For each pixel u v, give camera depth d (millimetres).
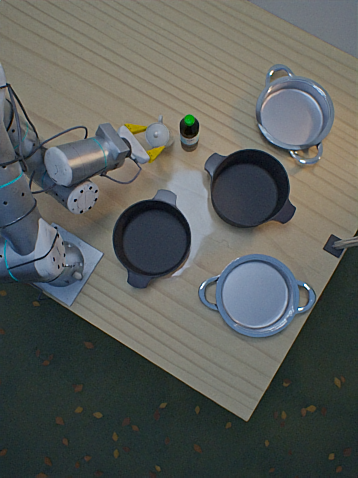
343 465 1977
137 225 1224
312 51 1284
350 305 2073
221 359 1173
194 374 1170
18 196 718
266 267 1193
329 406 2013
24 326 2111
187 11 1315
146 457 2010
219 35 1301
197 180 1243
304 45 1287
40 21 1327
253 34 1298
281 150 1246
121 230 1188
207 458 2000
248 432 2010
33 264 790
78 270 1185
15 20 1330
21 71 1307
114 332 1192
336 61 1277
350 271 2094
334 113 1256
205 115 1268
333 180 1229
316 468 1979
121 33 1312
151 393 2049
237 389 1161
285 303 1178
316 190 1227
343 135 1246
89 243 1228
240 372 1167
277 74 1278
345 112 1255
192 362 1174
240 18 1306
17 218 733
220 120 1264
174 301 1198
